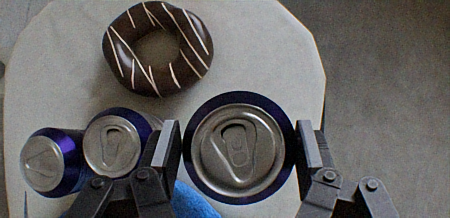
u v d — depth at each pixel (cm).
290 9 121.8
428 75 107.1
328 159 13.3
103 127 23.3
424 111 106.4
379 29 113.6
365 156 110.6
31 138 24.3
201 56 31.3
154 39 35.9
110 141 23.1
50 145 23.9
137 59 34.0
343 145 112.9
